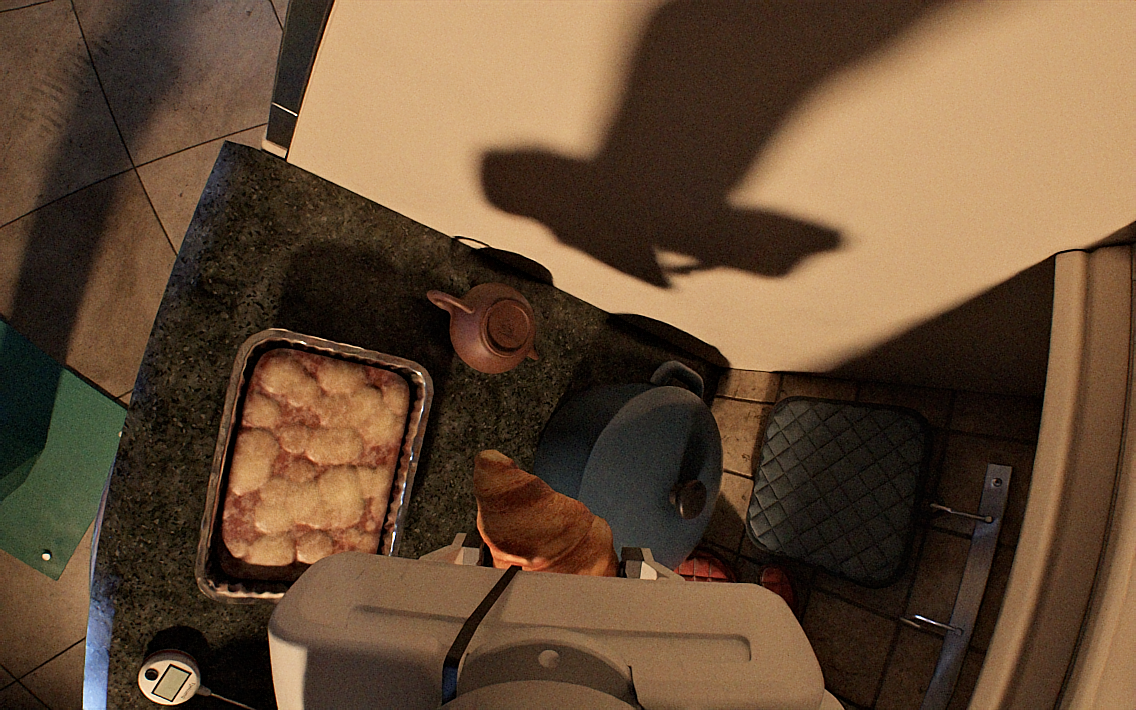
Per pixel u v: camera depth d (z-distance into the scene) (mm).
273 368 341
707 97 175
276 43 1060
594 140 227
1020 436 390
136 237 936
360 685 127
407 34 183
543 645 134
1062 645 138
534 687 108
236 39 1005
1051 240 178
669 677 138
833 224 235
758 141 191
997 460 400
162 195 959
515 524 222
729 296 390
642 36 155
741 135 191
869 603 452
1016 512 374
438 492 459
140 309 954
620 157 235
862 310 332
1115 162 123
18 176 770
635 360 599
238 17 1000
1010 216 176
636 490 449
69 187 840
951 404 450
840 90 150
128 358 945
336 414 369
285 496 350
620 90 186
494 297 405
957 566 400
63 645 849
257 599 329
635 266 386
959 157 158
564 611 171
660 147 217
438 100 227
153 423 318
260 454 338
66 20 775
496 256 468
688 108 185
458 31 175
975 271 228
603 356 568
